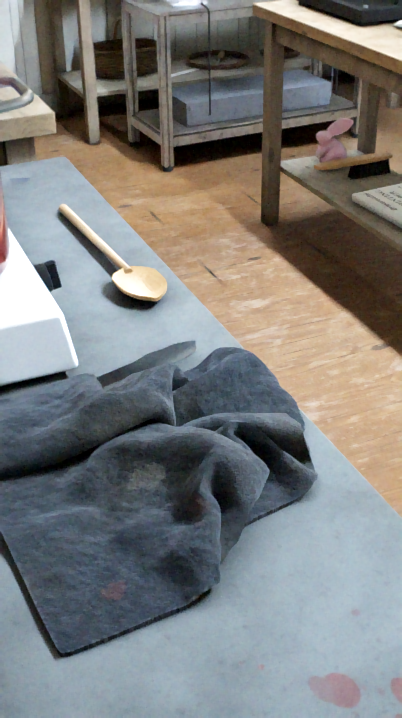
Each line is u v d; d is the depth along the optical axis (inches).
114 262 42.75
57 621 24.42
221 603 25.11
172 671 23.16
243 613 24.79
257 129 152.40
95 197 50.92
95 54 164.22
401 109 177.05
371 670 23.08
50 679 22.99
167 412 30.21
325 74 198.14
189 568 25.36
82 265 43.49
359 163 120.00
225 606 25.02
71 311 39.60
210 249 123.03
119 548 26.67
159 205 136.62
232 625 24.43
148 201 138.05
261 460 27.97
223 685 22.77
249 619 24.60
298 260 119.72
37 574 25.87
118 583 25.54
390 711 22.02
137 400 30.04
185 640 24.02
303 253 121.53
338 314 107.11
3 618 24.75
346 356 99.07
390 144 159.19
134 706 22.27
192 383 31.92
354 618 24.57
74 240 45.98
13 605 25.15
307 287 113.11
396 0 103.19
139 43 172.26
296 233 127.13
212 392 32.12
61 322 33.60
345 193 116.76
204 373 32.24
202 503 26.75
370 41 96.59
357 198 113.28
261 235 126.72
